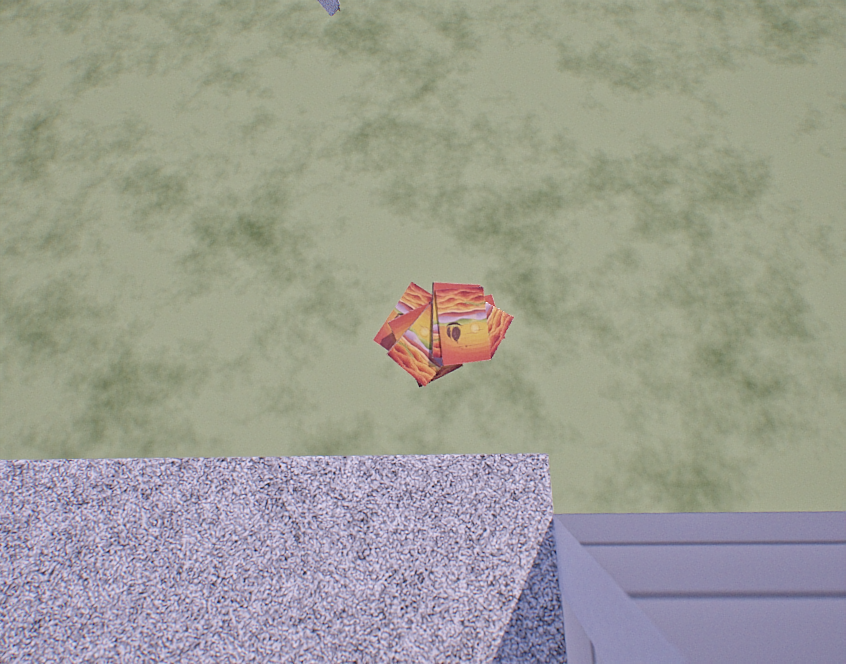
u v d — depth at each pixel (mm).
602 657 526
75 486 776
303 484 765
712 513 729
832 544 583
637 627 431
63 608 722
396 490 757
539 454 767
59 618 718
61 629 713
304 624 704
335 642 696
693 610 421
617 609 479
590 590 563
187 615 713
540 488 751
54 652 704
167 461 783
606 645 512
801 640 369
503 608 702
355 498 756
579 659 620
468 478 759
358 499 755
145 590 726
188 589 724
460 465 766
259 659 693
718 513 728
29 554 747
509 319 817
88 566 739
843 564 520
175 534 749
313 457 778
